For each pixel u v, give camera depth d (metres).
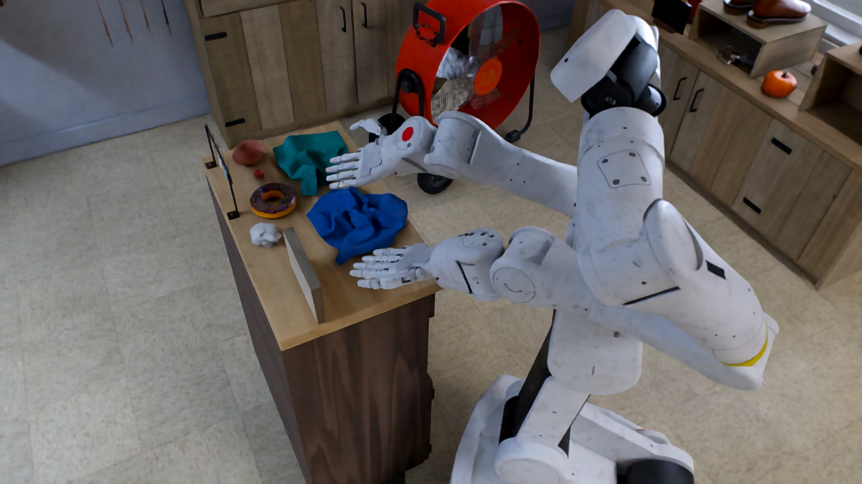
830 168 2.314
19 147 2.997
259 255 1.404
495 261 0.955
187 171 3.006
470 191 2.932
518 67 3.077
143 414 2.129
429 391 1.674
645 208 0.701
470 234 1.019
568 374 1.143
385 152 1.184
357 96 3.220
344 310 1.301
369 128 1.266
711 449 2.067
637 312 0.892
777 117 2.442
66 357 2.281
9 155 2.999
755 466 2.028
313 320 1.282
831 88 2.433
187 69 3.141
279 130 3.202
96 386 2.200
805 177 2.415
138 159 3.064
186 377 2.230
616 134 0.768
